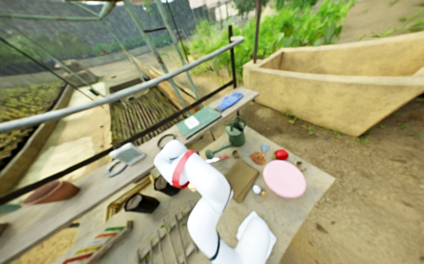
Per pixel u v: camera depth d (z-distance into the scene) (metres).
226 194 0.337
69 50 8.870
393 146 1.522
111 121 3.363
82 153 2.652
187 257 0.604
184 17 11.537
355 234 1.119
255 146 0.930
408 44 1.647
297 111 1.993
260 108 2.460
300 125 1.949
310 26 3.612
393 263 1.037
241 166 0.817
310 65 2.265
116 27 9.650
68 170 0.524
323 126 1.832
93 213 1.348
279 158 0.781
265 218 0.628
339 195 1.285
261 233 0.389
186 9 11.397
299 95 1.822
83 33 9.125
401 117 1.738
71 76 5.869
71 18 3.730
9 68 6.699
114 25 9.585
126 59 9.661
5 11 8.040
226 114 0.653
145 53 10.212
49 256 1.550
